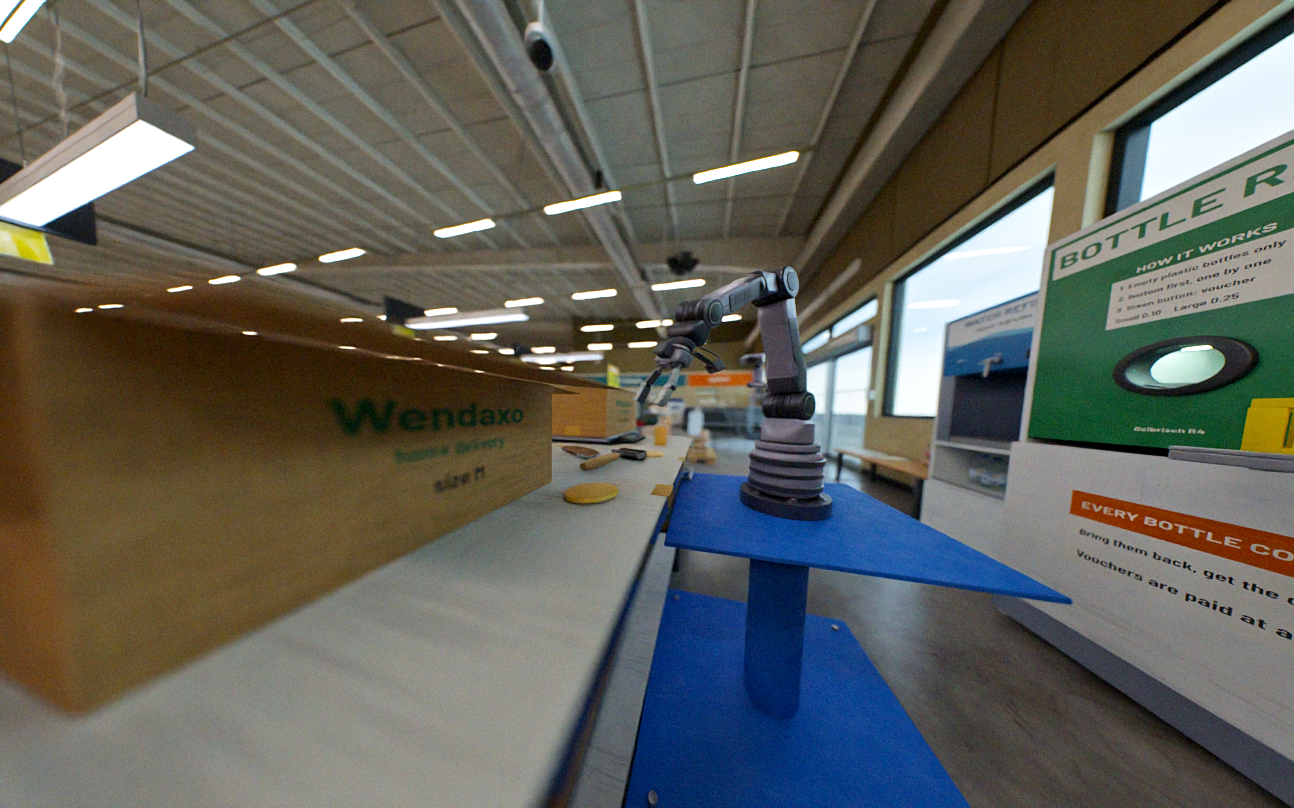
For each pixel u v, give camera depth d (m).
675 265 5.392
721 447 5.203
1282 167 0.523
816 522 0.556
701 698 0.674
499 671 0.128
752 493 0.639
